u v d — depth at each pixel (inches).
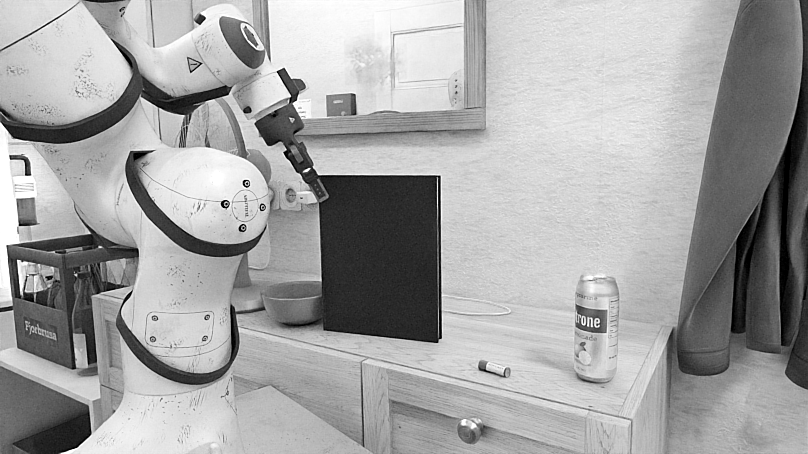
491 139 45.34
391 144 50.74
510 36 43.48
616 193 40.50
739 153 31.14
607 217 41.05
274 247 60.66
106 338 49.36
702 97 36.82
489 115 45.20
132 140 21.52
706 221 33.10
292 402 32.57
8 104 17.27
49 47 16.77
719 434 38.62
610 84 39.86
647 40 38.22
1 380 67.37
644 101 38.77
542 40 42.15
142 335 21.02
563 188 42.58
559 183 42.71
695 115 37.17
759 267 32.82
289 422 30.16
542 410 27.32
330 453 27.01
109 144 20.43
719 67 36.10
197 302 21.17
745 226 33.39
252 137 60.55
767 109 29.89
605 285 28.93
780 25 29.58
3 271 105.58
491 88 44.83
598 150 40.84
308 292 43.72
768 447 37.08
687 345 35.16
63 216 200.34
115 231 21.61
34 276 67.45
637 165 39.50
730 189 31.55
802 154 30.40
